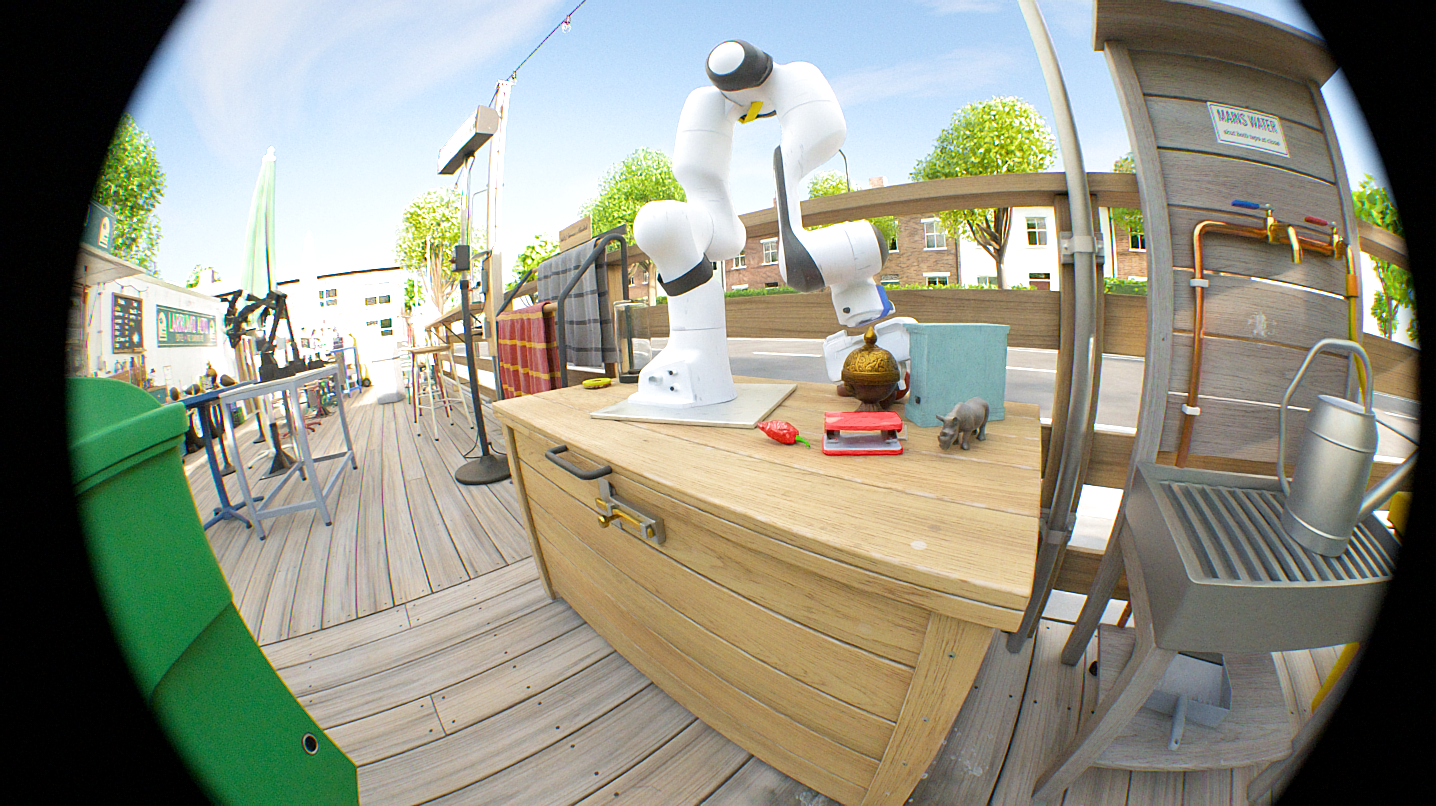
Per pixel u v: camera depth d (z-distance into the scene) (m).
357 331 5.794
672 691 0.623
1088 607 0.546
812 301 1.000
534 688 0.656
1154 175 0.371
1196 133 0.284
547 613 0.923
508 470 1.897
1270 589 0.113
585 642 0.830
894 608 0.297
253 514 0.821
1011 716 0.499
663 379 0.759
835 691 0.355
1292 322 0.216
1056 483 0.644
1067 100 0.441
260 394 0.883
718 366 0.751
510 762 0.449
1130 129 0.381
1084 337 0.533
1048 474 0.655
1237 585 0.151
